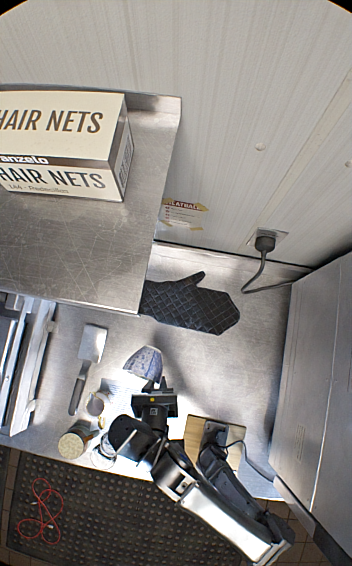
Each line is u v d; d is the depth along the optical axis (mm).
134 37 287
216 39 276
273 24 245
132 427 489
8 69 345
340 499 446
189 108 382
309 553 1554
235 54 289
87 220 359
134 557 1554
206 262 955
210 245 883
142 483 1635
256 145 428
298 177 485
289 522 1600
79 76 351
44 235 355
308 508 536
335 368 571
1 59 326
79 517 1588
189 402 887
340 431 503
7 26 271
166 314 928
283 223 660
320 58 270
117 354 913
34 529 1564
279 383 900
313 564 1536
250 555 417
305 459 604
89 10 256
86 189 338
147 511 1603
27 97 291
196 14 250
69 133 281
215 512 444
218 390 895
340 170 442
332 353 595
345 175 450
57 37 293
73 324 930
